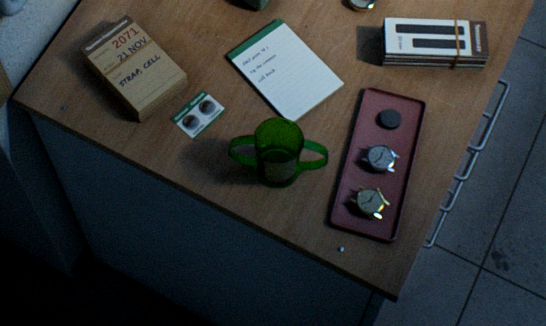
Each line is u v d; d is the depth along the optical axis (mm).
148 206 1646
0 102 1473
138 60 1476
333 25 1528
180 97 1480
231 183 1403
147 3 1572
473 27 1457
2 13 1344
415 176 1390
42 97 1496
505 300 2134
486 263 2179
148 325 2156
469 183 2278
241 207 1383
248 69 1489
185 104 1473
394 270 1323
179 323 2154
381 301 1409
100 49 1490
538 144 2317
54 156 1705
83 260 2197
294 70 1483
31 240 2097
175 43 1530
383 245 1342
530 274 2160
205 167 1418
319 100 1454
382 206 1347
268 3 1557
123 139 1450
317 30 1525
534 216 2227
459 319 2121
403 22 1469
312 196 1385
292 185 1395
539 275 2157
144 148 1440
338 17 1535
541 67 2422
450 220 2235
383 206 1348
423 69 1478
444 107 1443
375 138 1420
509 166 2293
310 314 1658
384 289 1310
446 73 1472
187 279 1926
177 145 1439
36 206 1815
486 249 2195
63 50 1537
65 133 1556
